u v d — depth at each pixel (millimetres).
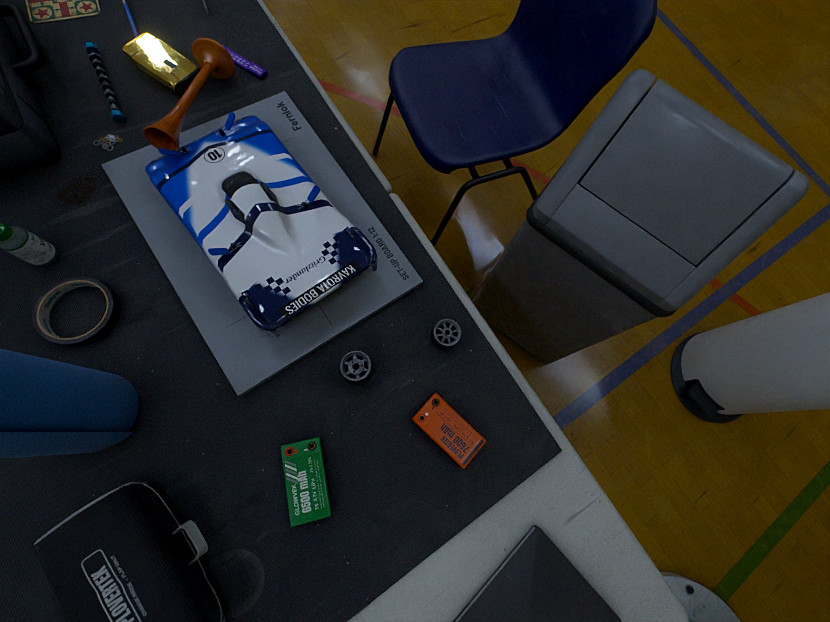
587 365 1378
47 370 361
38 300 488
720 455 1347
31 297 502
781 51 2059
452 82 1090
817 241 1700
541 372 1347
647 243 715
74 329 498
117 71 618
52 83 596
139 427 475
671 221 688
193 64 614
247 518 463
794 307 1077
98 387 418
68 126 579
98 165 568
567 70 1014
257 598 441
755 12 2129
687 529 1257
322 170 603
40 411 343
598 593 495
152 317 515
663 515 1260
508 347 1357
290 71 665
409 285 566
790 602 1235
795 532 1304
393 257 576
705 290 1542
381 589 460
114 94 606
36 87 591
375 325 554
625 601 496
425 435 519
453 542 489
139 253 538
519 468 523
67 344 479
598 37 915
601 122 674
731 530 1276
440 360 552
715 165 637
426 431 503
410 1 1790
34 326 478
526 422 542
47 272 514
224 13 683
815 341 968
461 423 512
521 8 1079
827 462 1395
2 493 437
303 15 1676
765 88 1953
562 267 857
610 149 681
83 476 453
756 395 1163
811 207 1755
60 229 533
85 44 609
